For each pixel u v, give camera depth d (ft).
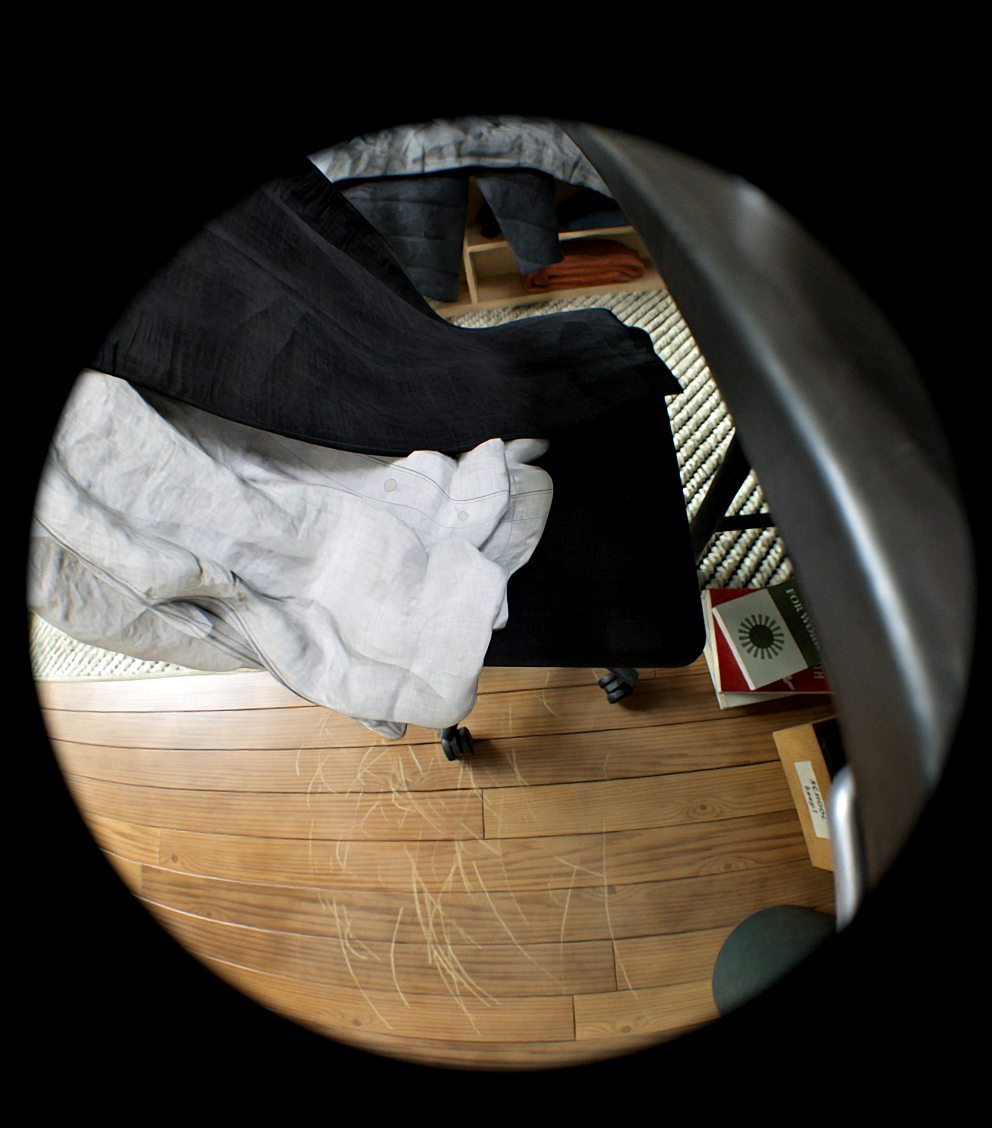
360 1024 1.884
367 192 2.935
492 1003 1.892
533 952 1.981
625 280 3.966
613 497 1.312
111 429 0.619
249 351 0.846
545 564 1.250
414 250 3.352
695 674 2.464
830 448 0.183
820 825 1.854
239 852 2.351
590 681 2.527
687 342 3.624
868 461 0.171
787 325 0.213
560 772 2.342
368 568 1.055
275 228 0.917
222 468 0.799
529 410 1.401
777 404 0.213
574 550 1.256
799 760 2.005
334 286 1.125
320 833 2.354
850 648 0.174
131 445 0.657
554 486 1.357
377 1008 1.923
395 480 1.199
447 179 2.899
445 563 1.085
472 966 1.982
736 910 1.929
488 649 1.191
